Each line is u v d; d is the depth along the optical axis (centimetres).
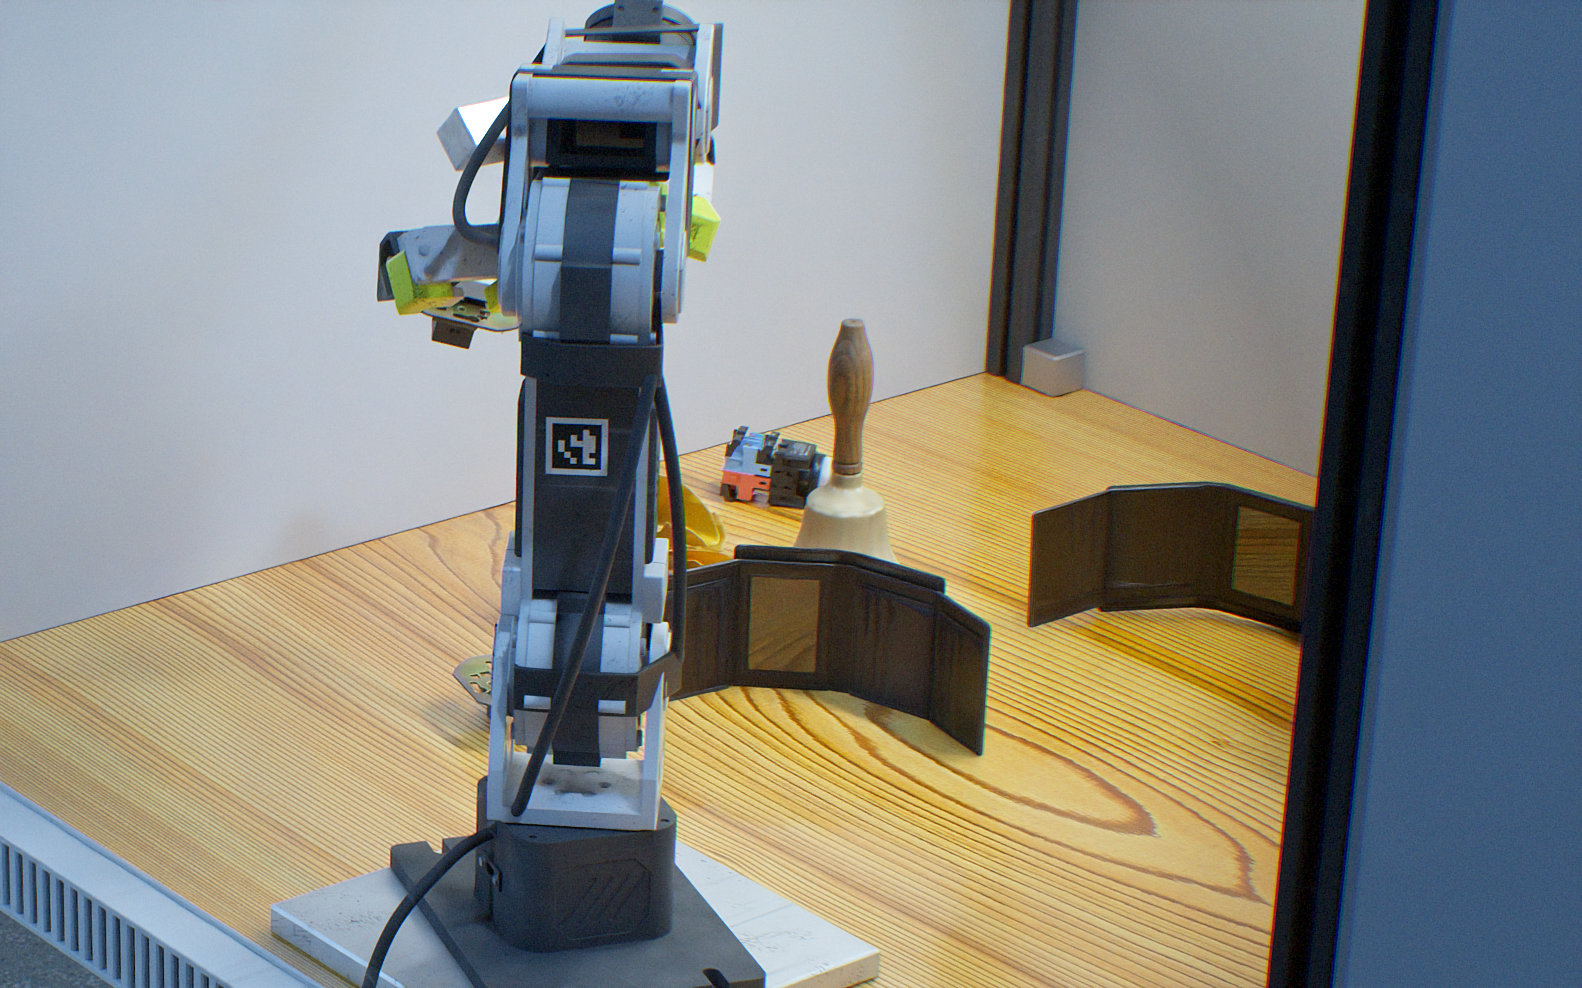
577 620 204.3
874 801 228.0
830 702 239.3
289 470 255.3
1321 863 154.5
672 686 205.8
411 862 216.2
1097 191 278.5
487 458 263.9
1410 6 143.2
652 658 204.9
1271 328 269.2
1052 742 234.4
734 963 206.4
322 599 252.7
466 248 227.7
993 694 240.1
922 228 278.8
